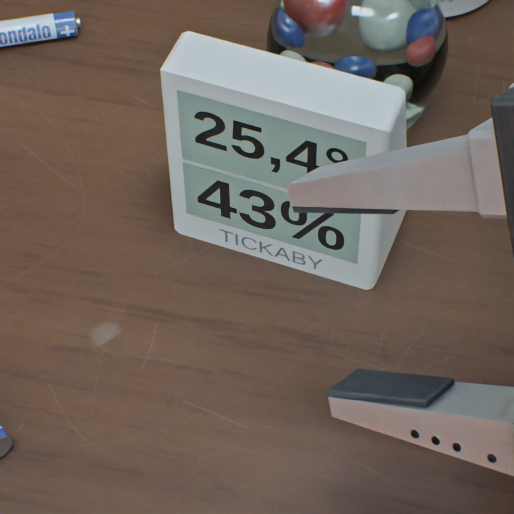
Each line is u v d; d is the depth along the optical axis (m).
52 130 0.554
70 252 0.516
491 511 0.450
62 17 0.580
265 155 0.468
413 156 0.347
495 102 0.300
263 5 0.599
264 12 0.596
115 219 0.526
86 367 0.485
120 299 0.503
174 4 0.599
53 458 0.463
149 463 0.462
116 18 0.594
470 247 0.516
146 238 0.520
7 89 0.569
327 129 0.447
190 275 0.509
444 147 0.345
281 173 0.472
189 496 0.454
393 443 0.466
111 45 0.584
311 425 0.470
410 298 0.502
